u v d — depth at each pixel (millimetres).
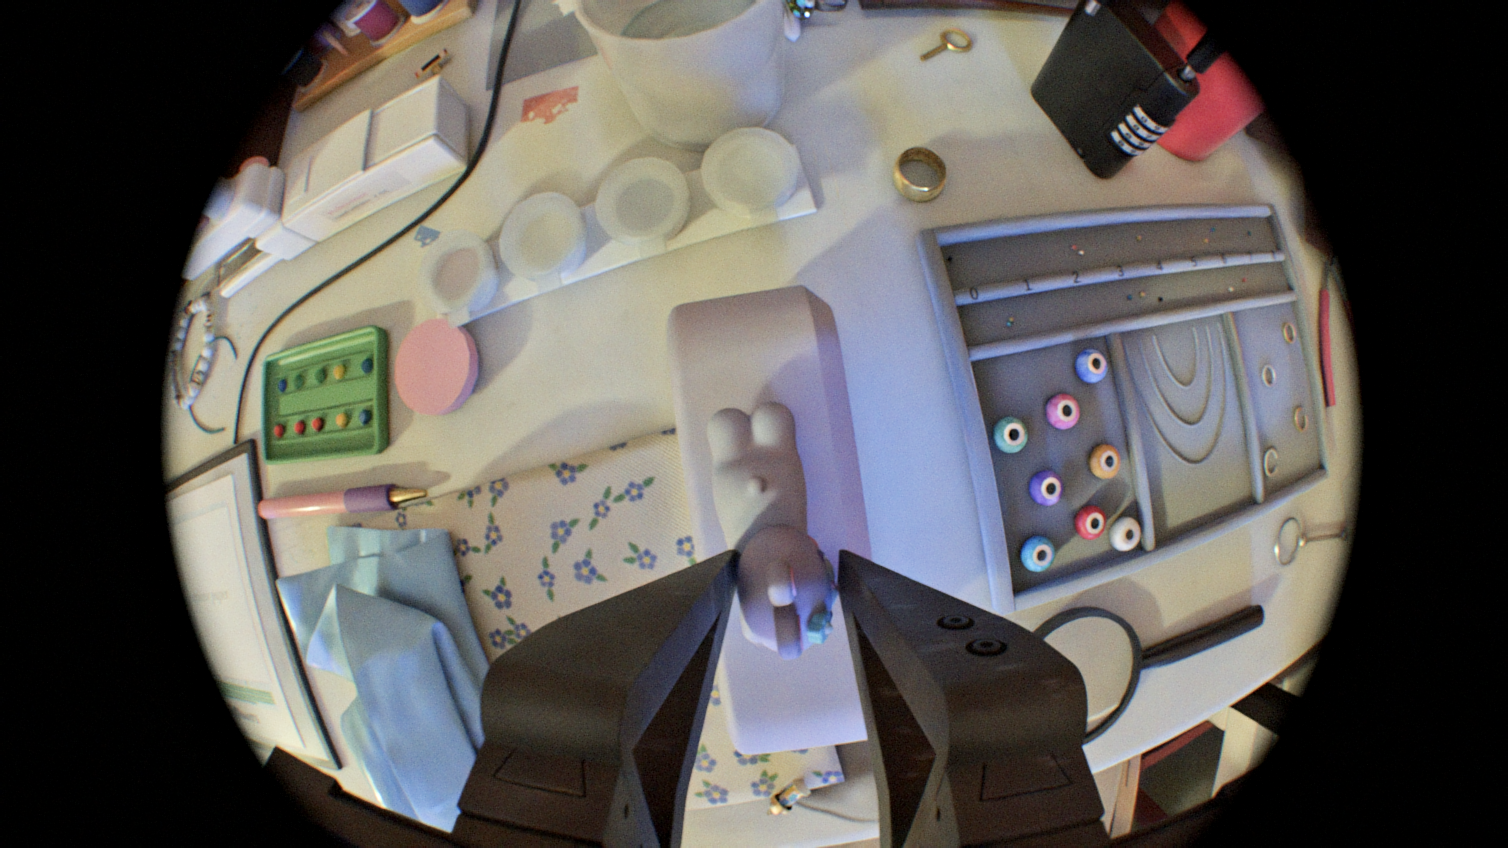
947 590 229
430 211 247
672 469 236
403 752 177
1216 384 218
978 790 60
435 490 244
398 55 258
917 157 233
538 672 70
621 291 241
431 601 219
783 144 240
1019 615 226
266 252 246
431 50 256
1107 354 223
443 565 224
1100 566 218
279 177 212
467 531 241
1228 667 216
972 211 234
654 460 236
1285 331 216
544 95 248
